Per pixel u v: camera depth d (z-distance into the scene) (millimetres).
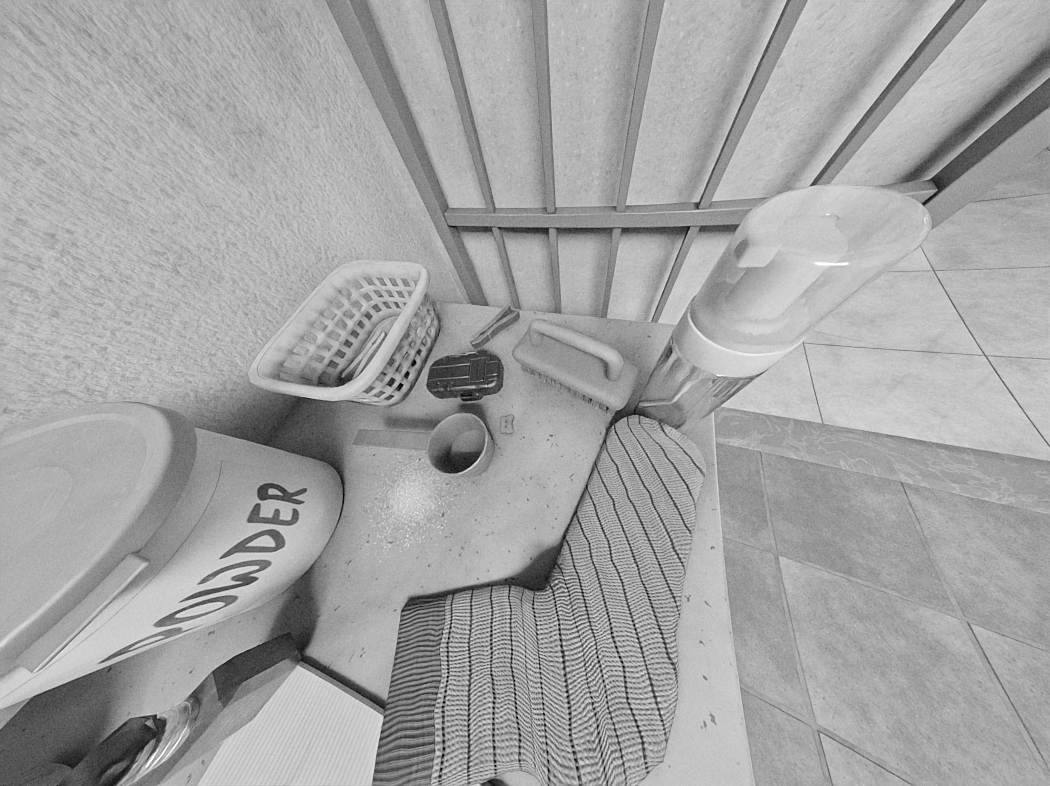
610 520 196
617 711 154
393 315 349
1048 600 693
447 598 193
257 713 180
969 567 722
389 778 156
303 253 308
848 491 811
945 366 944
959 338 981
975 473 800
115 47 208
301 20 291
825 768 615
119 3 210
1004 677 649
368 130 360
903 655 667
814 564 747
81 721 206
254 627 211
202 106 238
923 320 1028
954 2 205
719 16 236
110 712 205
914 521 769
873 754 617
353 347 319
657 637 166
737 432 921
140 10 216
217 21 244
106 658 149
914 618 690
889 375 951
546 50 245
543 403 262
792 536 777
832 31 234
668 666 160
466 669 171
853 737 626
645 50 231
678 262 370
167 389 238
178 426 157
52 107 192
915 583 715
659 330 283
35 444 161
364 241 372
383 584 208
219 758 180
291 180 291
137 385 226
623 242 405
